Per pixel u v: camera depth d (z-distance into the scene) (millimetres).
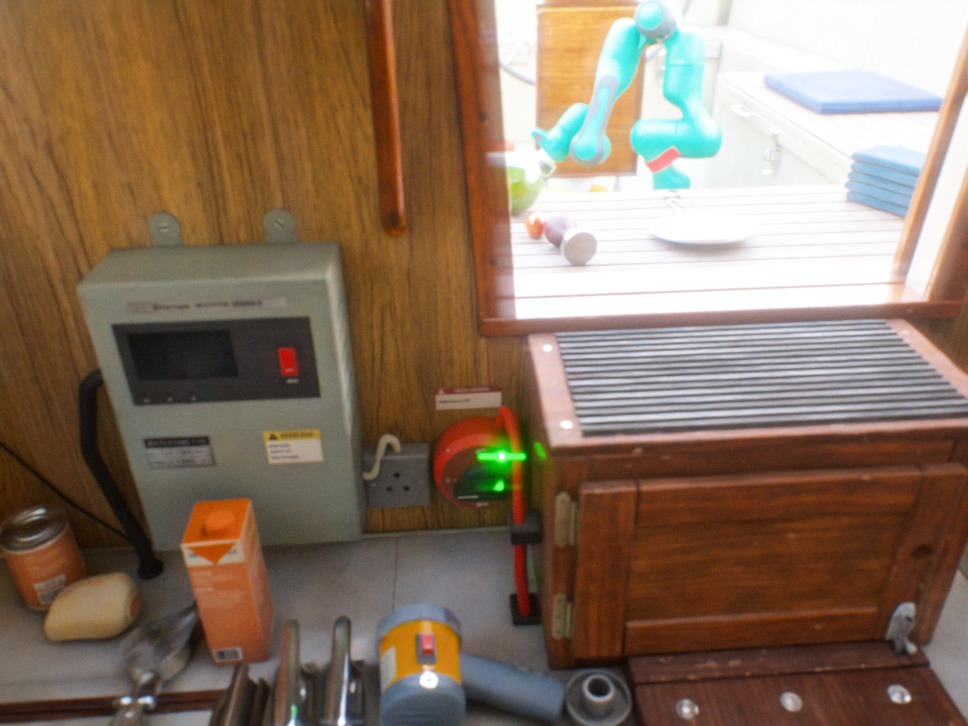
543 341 915
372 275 905
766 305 950
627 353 884
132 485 1027
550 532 824
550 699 827
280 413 869
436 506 1078
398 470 1006
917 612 864
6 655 926
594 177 2726
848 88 2191
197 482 907
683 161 3210
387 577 1026
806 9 3026
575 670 899
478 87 800
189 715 855
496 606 982
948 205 921
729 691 833
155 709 861
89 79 782
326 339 828
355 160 839
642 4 2130
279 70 790
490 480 976
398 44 786
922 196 971
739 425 761
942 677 886
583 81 2584
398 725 797
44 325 908
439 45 789
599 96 2236
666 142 2216
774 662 864
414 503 1034
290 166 838
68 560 974
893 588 843
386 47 736
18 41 761
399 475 1010
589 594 816
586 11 2480
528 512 907
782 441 753
